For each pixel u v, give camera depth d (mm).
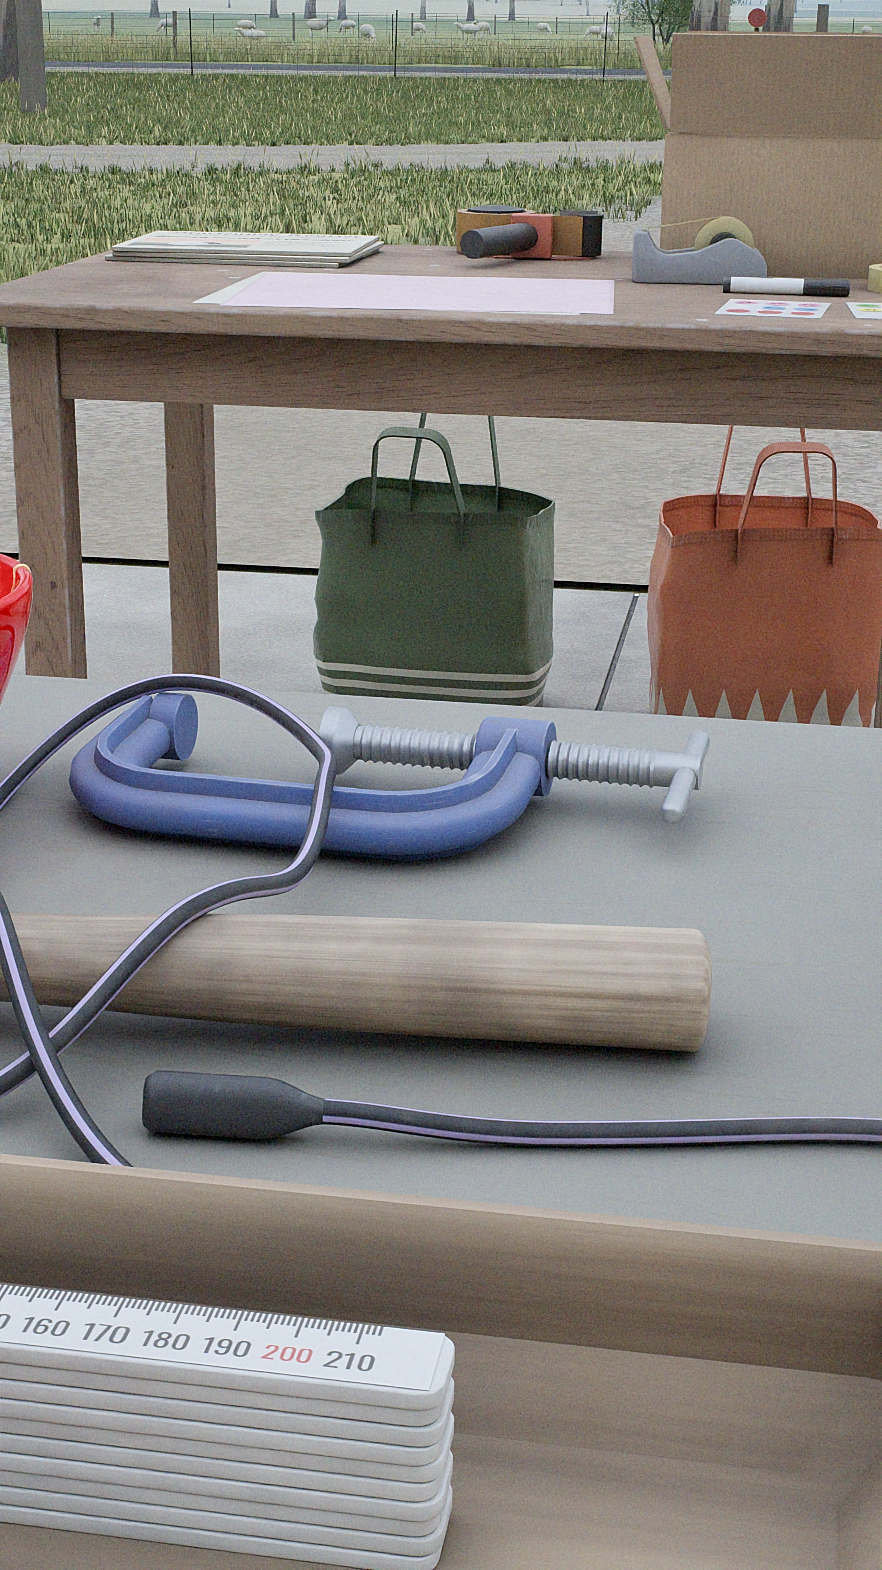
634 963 499
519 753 658
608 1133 464
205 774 635
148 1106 466
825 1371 361
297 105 26600
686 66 2385
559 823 657
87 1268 381
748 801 678
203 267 2492
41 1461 336
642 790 686
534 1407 365
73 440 2298
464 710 764
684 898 602
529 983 497
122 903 594
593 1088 493
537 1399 365
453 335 2102
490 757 656
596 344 2081
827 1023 527
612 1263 362
